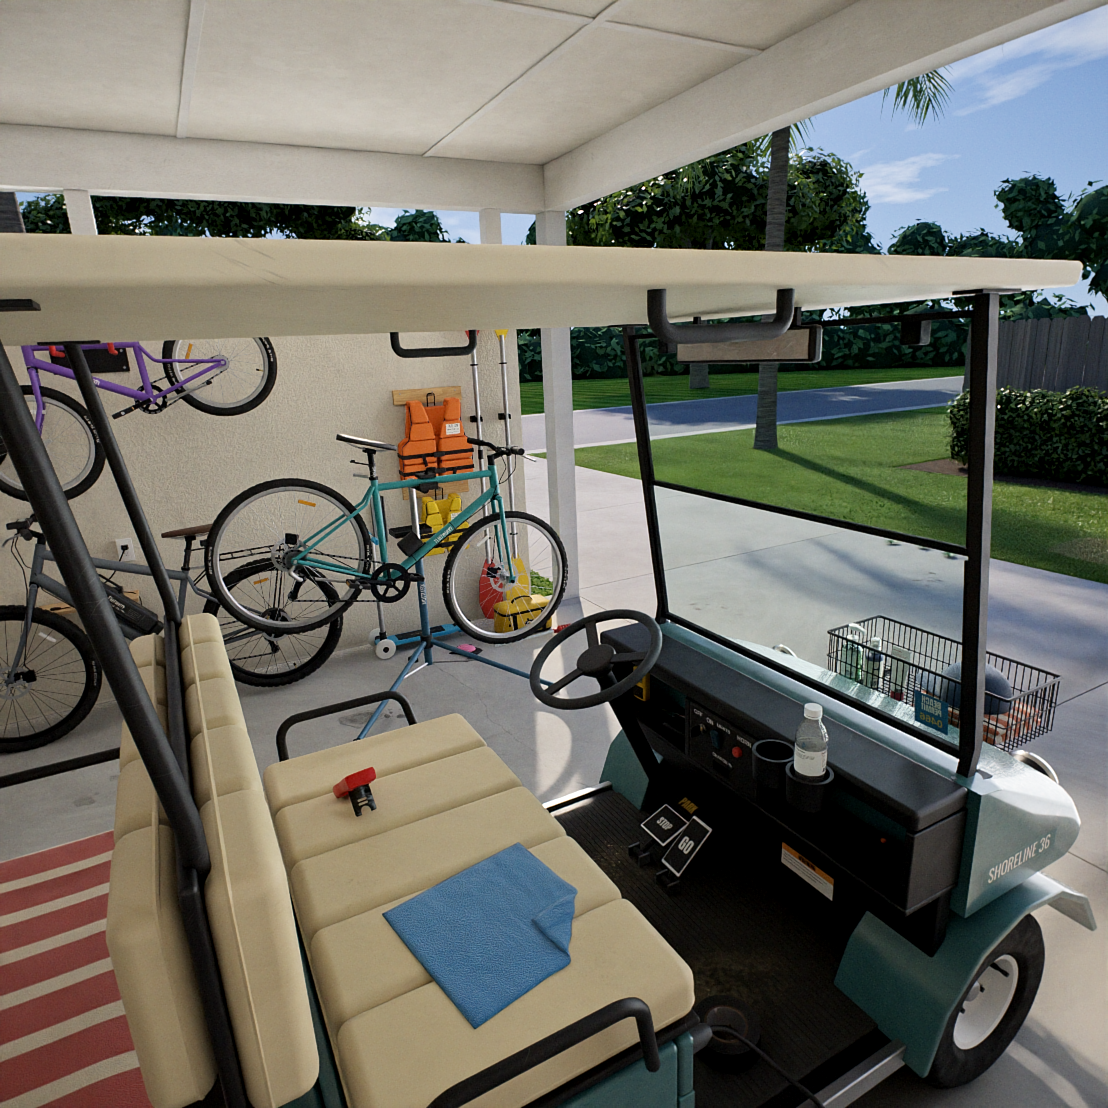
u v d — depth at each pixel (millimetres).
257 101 3036
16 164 3179
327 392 4013
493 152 3986
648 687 2192
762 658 1888
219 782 949
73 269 526
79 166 3284
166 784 741
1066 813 1536
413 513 3624
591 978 1126
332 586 3873
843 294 1075
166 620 1543
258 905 776
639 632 2186
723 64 2881
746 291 918
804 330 1378
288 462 3997
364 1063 1006
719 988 1598
